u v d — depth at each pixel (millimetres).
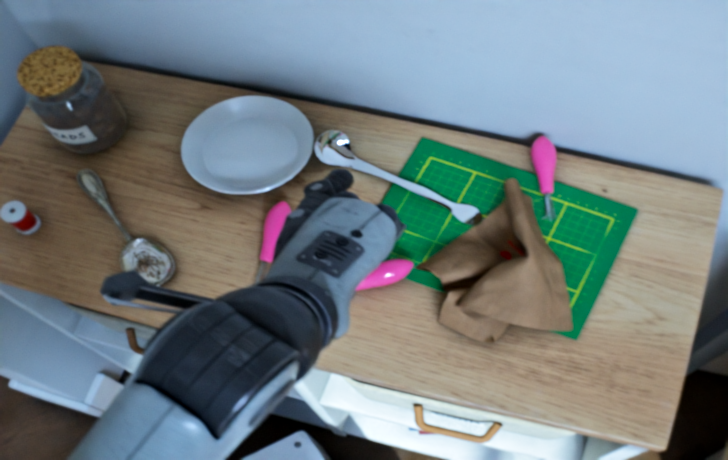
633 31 698
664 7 655
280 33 867
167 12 885
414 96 918
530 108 872
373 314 843
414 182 901
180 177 929
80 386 1485
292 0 802
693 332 809
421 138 924
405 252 866
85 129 898
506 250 857
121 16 919
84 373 1486
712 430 1517
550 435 1049
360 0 771
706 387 1555
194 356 455
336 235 607
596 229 862
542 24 728
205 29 900
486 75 836
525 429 1048
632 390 789
